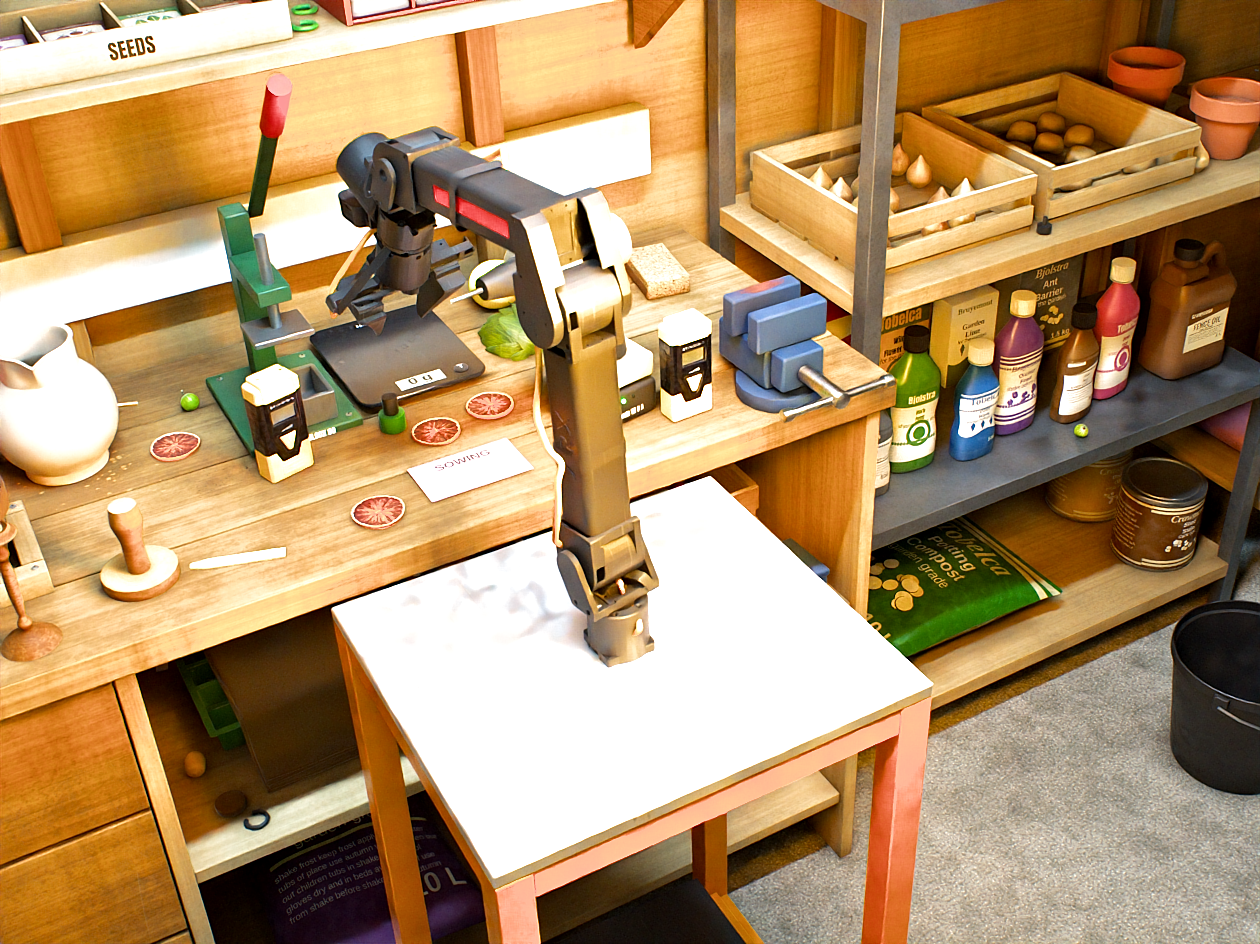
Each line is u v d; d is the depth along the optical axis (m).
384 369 1.889
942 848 2.387
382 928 2.033
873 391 1.849
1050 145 2.334
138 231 1.856
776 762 1.352
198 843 1.767
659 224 2.303
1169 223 2.215
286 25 1.657
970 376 2.301
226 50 1.638
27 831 1.573
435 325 1.981
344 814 1.804
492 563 1.592
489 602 1.537
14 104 1.526
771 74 2.273
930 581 2.594
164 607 1.534
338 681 1.917
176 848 1.685
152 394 1.893
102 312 1.883
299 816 1.797
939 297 2.047
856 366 1.890
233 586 1.560
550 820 1.287
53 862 1.609
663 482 1.746
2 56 1.528
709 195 2.270
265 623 1.560
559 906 2.143
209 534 1.638
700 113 2.242
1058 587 2.646
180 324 1.991
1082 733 2.589
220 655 1.968
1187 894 2.295
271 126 1.565
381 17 1.710
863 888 2.326
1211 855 2.356
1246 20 2.741
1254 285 3.147
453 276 1.594
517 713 1.399
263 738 1.862
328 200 1.962
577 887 2.171
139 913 1.704
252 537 1.630
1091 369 2.417
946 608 2.549
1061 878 2.329
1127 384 2.552
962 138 2.215
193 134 1.878
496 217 1.295
